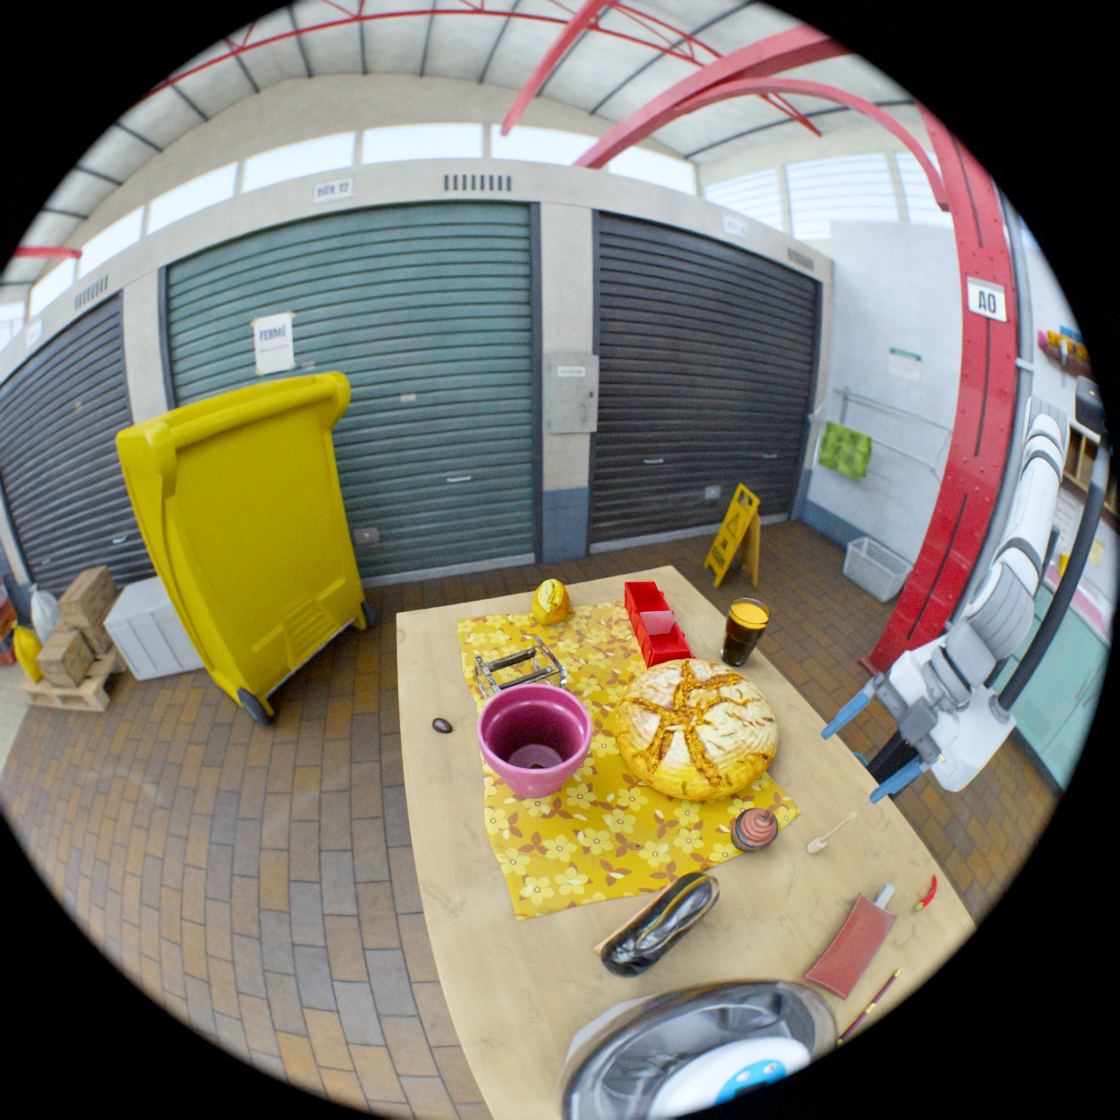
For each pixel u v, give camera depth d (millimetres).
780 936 236
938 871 184
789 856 340
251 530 1227
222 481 1072
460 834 429
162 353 1304
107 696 1211
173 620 1450
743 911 288
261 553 1286
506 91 5125
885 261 1506
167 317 1237
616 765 523
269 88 3040
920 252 1157
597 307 1896
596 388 2010
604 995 221
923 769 202
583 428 2100
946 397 1458
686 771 447
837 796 398
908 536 2016
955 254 864
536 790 444
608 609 858
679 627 796
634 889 349
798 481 2927
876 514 2301
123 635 1306
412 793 481
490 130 5778
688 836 406
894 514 2128
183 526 941
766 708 518
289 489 1361
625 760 507
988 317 545
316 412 1396
